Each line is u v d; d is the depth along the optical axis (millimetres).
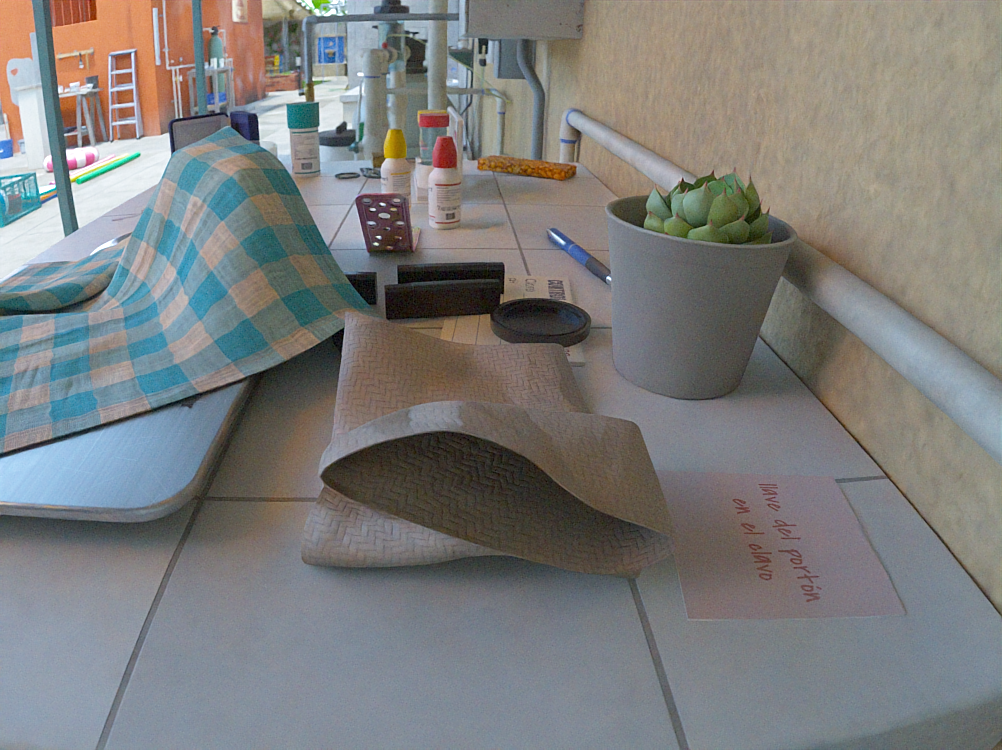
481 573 201
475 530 175
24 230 3858
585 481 183
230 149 358
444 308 369
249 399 289
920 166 225
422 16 1705
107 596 179
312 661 167
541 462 170
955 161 204
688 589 195
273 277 310
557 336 337
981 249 196
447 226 539
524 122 1514
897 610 183
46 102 2865
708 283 265
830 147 290
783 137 336
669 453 262
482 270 394
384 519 198
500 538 178
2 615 165
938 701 151
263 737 144
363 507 205
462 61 4518
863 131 262
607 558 189
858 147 267
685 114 484
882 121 247
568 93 959
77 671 152
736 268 260
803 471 252
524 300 380
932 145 216
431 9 1854
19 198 4160
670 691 162
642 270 277
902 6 220
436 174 522
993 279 191
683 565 204
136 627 170
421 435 191
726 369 293
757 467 254
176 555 198
